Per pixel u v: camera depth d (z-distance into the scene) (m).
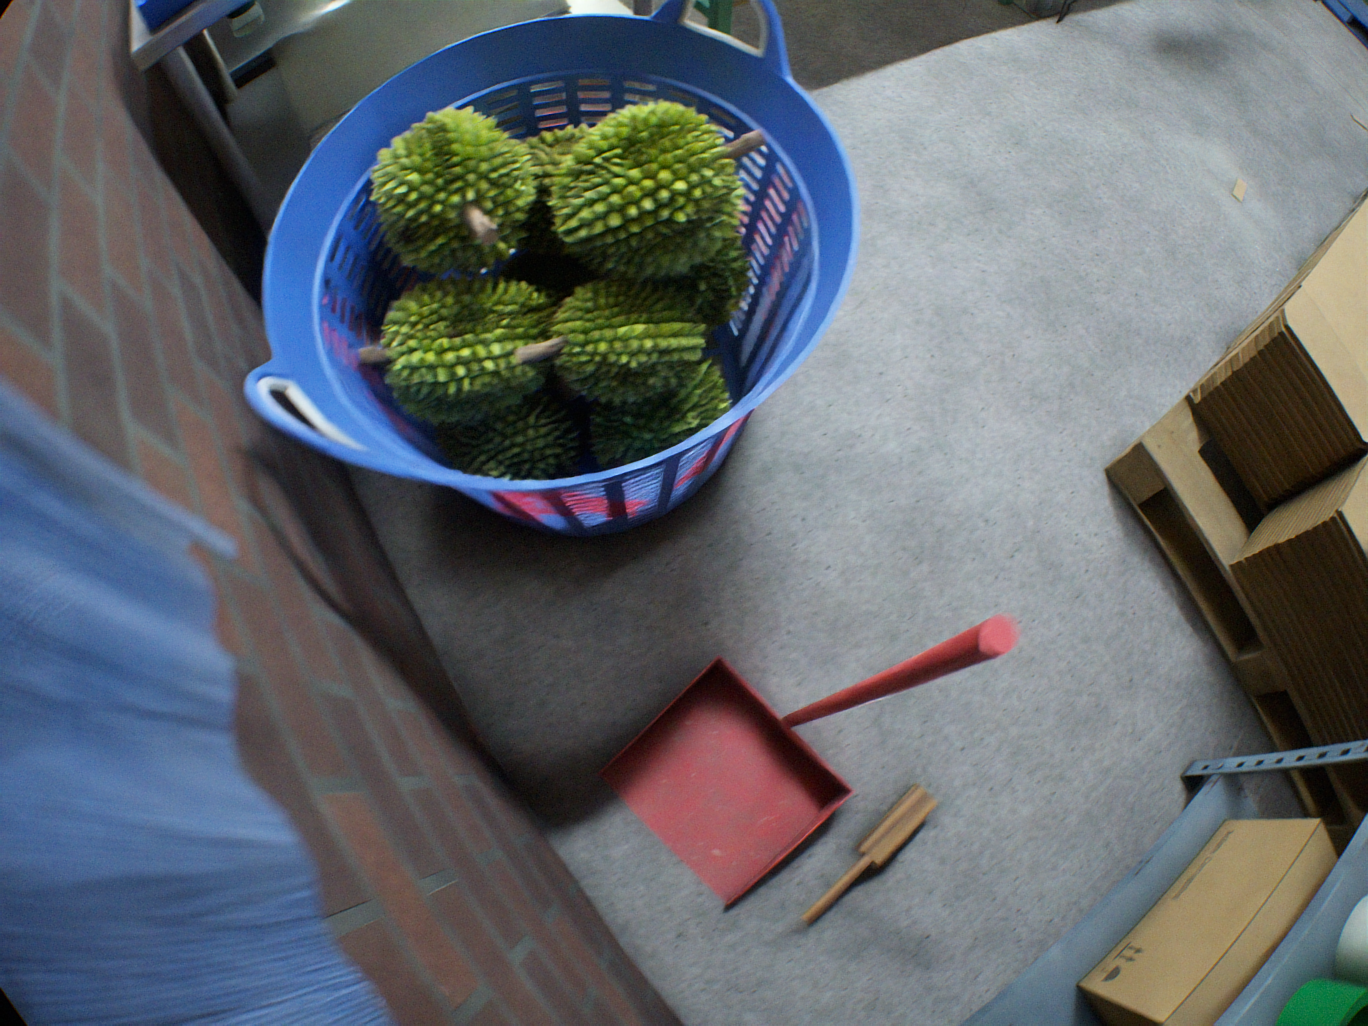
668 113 0.816
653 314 0.906
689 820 1.030
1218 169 1.514
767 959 0.964
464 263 0.888
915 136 1.457
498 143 0.817
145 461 0.441
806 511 1.183
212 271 0.873
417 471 0.681
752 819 1.032
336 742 0.536
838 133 1.449
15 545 0.164
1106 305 1.335
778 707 1.087
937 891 0.996
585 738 1.066
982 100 1.514
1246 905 0.675
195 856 0.170
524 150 0.999
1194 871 0.855
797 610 1.133
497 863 0.728
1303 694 0.937
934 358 1.277
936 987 0.944
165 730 0.204
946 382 1.262
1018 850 1.014
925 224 1.375
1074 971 0.841
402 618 1.014
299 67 1.100
